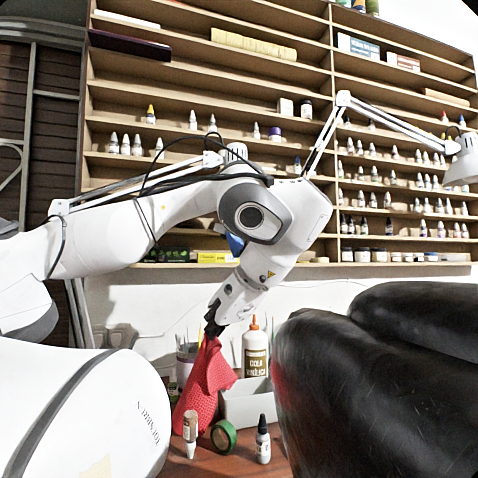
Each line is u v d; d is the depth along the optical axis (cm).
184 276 79.4
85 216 38.0
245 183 35.7
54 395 13.1
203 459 43.3
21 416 11.7
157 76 78.5
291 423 20.9
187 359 63.6
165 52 70.9
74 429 12.5
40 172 90.3
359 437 12.6
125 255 39.2
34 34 88.4
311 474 18.2
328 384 15.5
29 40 89.1
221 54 82.2
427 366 11.2
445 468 8.6
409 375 11.4
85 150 68.3
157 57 72.6
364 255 91.1
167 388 68.1
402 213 96.1
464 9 131.5
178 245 79.0
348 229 93.6
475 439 8.1
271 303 87.0
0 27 84.5
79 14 86.8
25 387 12.9
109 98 73.8
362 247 98.8
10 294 33.4
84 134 67.1
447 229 112.8
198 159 65.8
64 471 11.4
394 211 95.0
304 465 19.3
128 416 14.6
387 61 100.9
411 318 13.4
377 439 11.5
